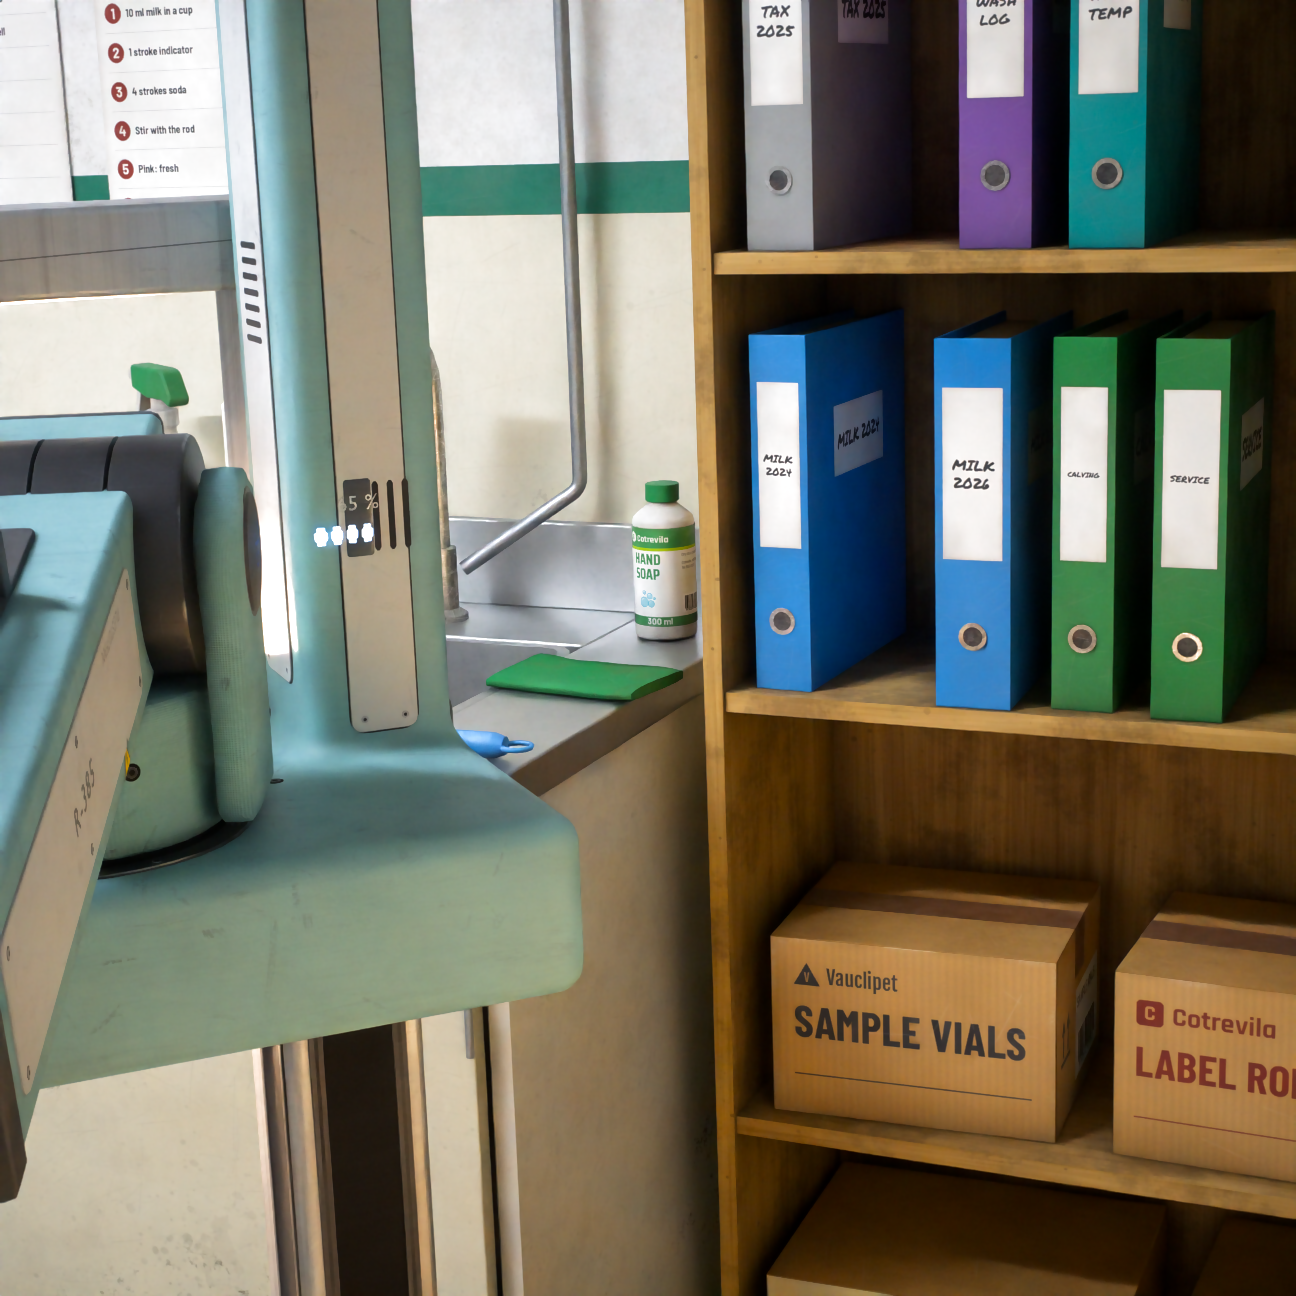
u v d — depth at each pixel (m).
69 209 1.211
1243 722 1.871
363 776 1.170
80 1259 2.071
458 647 2.267
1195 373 1.815
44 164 2.540
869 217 2.038
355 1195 1.386
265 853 1.052
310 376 1.161
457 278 2.374
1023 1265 2.154
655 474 2.334
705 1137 2.268
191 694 1.056
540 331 2.349
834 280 2.203
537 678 2.061
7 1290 2.116
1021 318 2.139
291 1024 1.053
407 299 1.172
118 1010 1.020
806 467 1.970
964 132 1.853
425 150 2.356
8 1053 0.727
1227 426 1.815
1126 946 2.235
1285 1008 1.918
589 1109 2.006
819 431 1.989
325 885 1.046
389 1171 1.392
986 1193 2.298
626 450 2.341
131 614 0.995
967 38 1.835
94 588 0.933
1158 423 1.835
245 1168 1.971
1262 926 2.067
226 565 1.034
